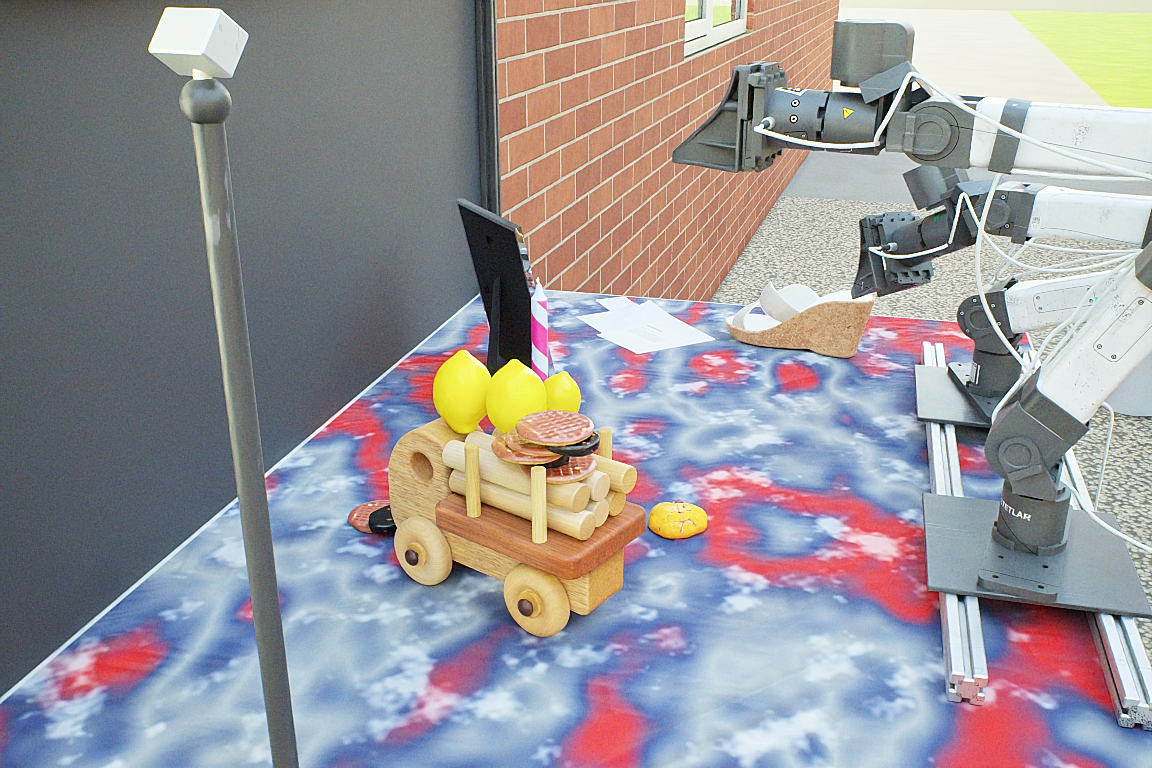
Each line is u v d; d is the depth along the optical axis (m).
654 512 1.201
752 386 1.595
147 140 1.053
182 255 1.125
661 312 1.913
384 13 1.531
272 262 1.301
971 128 0.958
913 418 1.485
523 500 0.985
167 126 1.081
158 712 0.912
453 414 1.033
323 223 1.415
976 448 1.395
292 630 1.023
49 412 0.956
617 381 1.614
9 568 0.926
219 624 1.032
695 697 0.931
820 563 1.134
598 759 0.859
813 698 0.929
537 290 1.451
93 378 1.009
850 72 0.993
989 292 1.391
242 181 1.221
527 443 0.956
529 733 0.888
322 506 1.252
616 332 1.817
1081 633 1.015
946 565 1.060
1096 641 0.992
